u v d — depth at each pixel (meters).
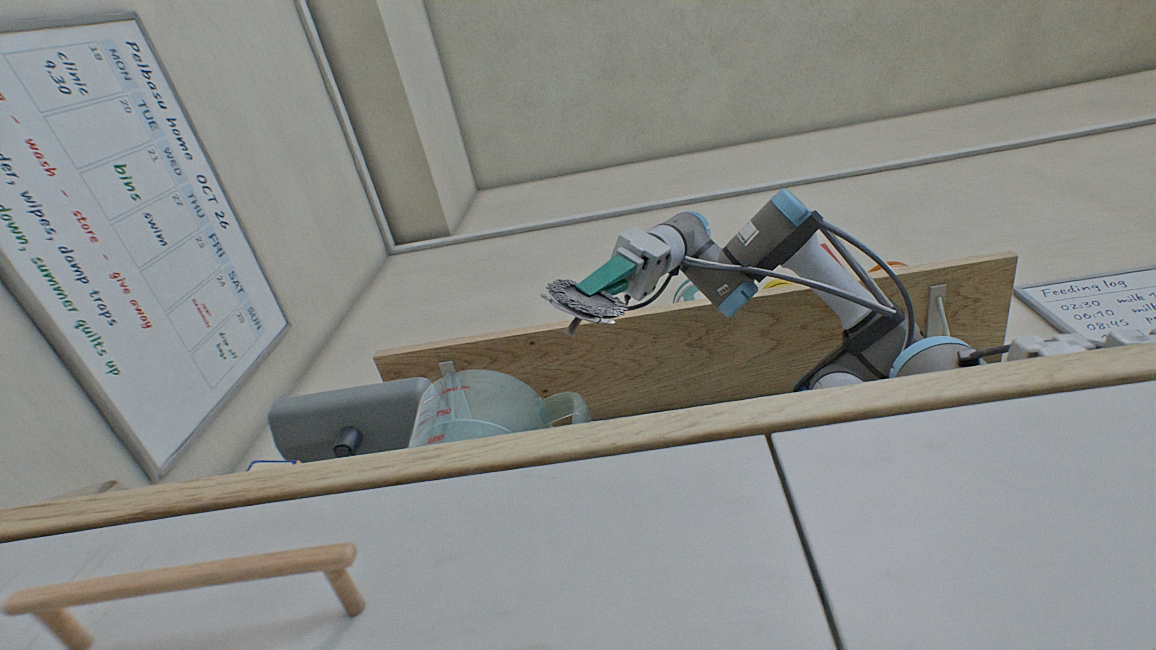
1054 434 0.297
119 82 1.049
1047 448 0.290
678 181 2.164
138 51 1.101
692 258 0.856
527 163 2.444
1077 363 0.330
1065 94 2.226
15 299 0.841
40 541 0.364
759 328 1.028
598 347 1.045
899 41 2.231
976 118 2.179
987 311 1.013
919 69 2.277
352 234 1.809
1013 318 1.161
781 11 2.183
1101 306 1.128
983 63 2.268
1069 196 1.544
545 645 0.250
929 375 0.342
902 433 0.314
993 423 0.309
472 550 0.299
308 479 0.361
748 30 2.213
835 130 2.350
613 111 2.348
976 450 0.296
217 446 1.153
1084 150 1.770
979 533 0.259
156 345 1.036
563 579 0.276
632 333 1.032
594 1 2.168
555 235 1.933
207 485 0.373
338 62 1.813
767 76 2.288
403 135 1.915
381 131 1.909
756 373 1.071
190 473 1.081
